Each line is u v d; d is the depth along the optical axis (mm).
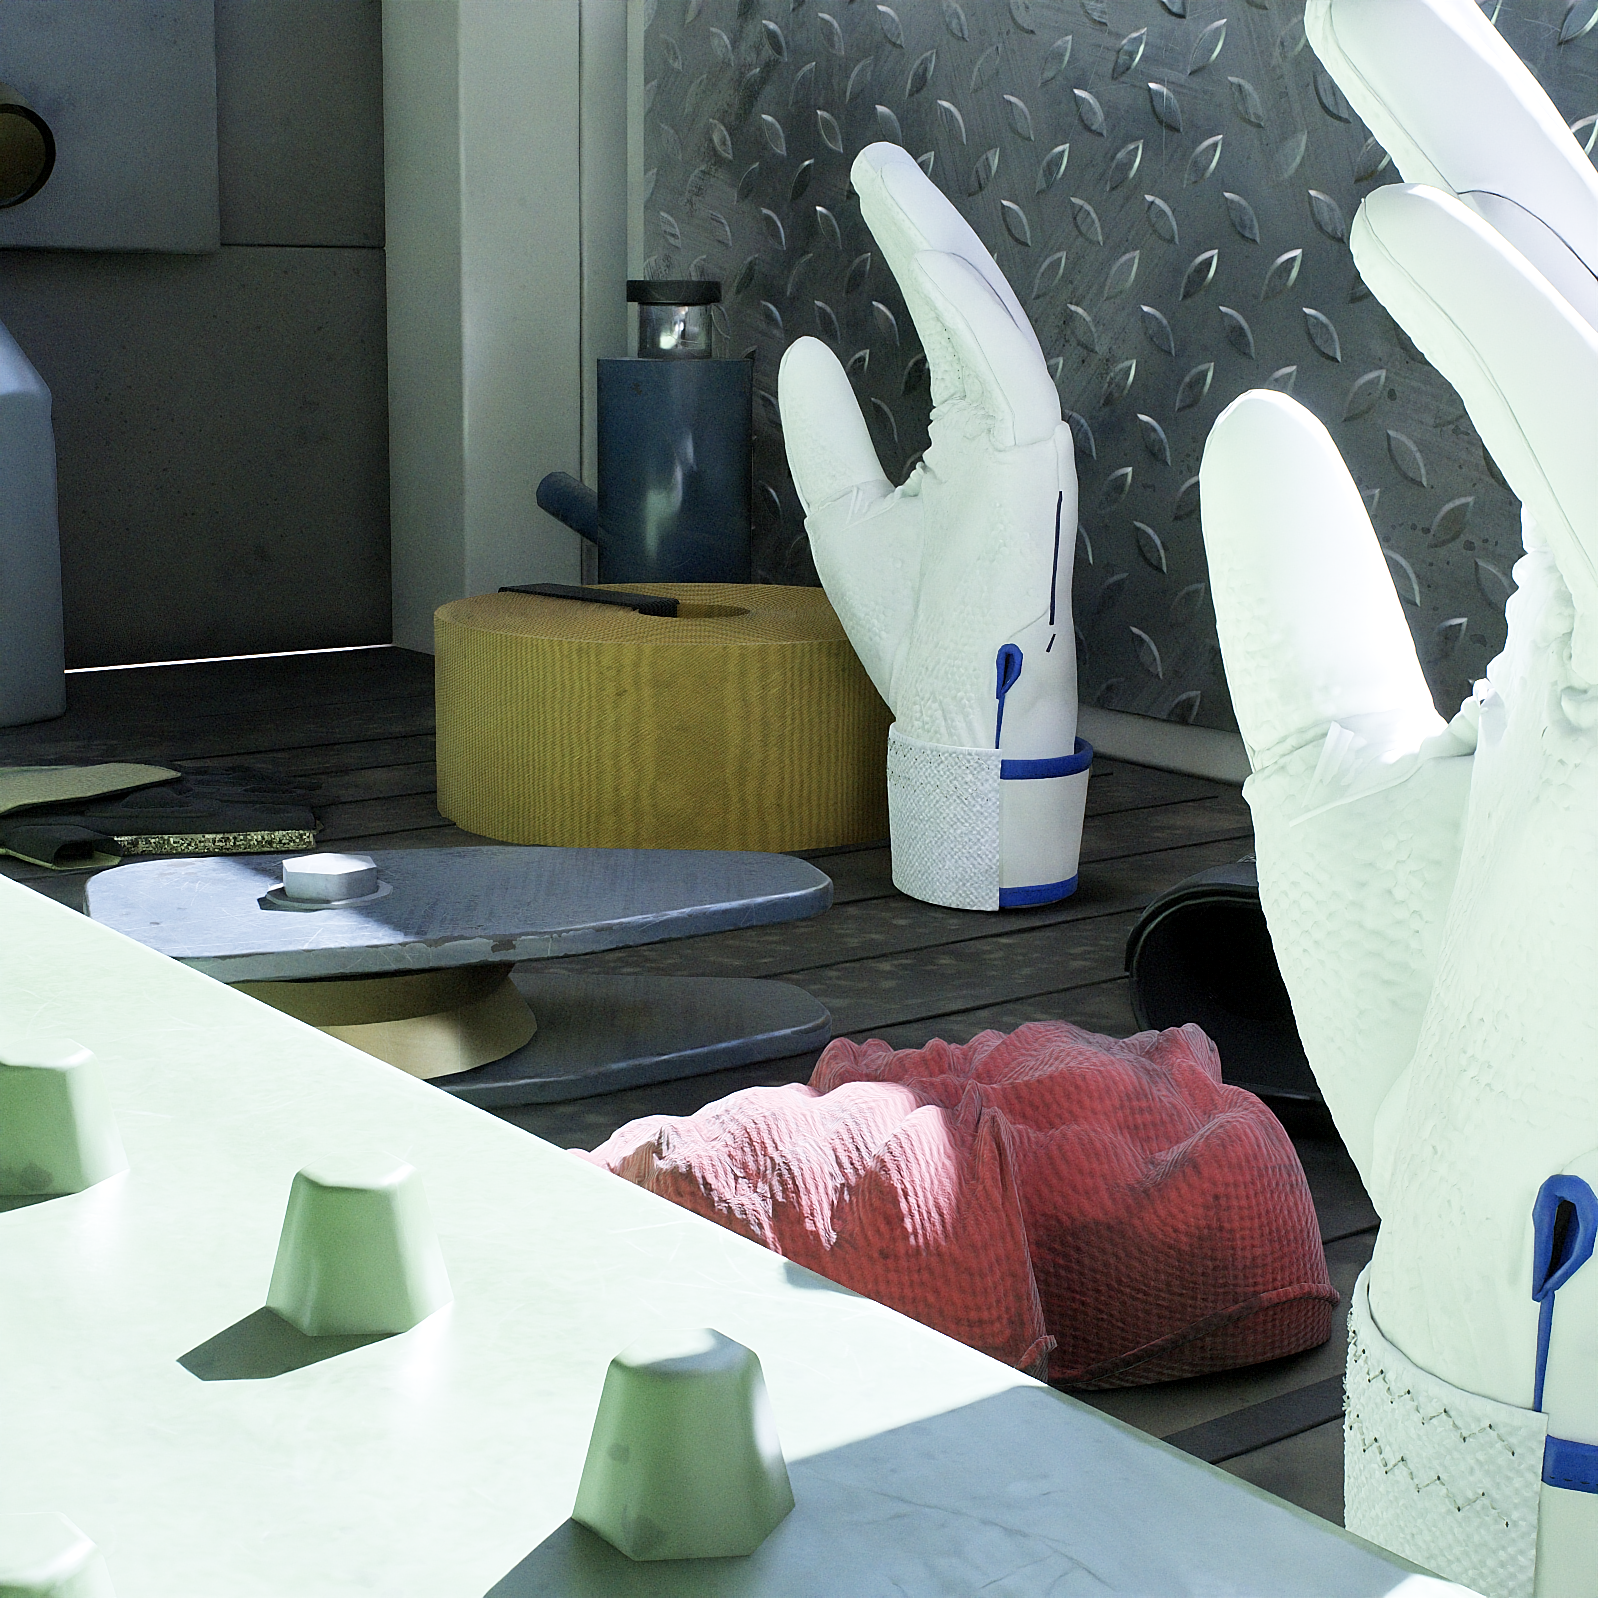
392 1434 268
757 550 1291
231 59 1326
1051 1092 481
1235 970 695
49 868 871
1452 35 319
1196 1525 250
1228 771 1051
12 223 1250
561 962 761
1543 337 302
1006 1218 448
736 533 1174
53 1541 208
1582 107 879
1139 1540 247
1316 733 388
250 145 1340
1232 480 389
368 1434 268
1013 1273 443
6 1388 278
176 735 1140
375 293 1396
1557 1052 317
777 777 904
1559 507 306
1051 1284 462
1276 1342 467
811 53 1213
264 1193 339
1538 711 326
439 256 1350
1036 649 804
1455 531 942
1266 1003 672
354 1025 614
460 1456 263
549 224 1359
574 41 1351
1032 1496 256
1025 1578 239
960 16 1127
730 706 895
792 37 1224
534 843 919
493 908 639
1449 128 318
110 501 1325
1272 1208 467
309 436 1387
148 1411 273
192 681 1298
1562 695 315
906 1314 436
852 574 851
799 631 930
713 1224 333
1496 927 325
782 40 1230
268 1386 279
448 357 1354
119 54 1268
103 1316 298
